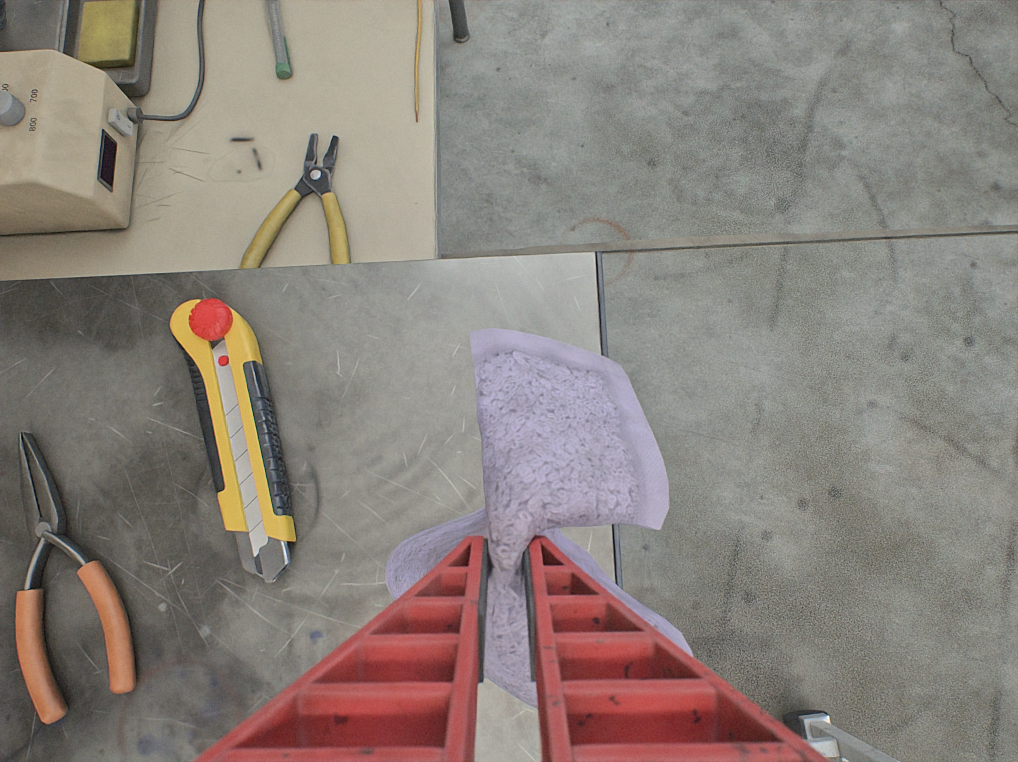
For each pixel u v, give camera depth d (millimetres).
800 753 89
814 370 1346
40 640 414
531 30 1539
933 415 1316
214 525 431
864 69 1478
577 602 135
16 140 556
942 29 1489
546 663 112
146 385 453
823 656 1235
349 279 462
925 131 1440
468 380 443
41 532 425
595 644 119
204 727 406
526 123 1491
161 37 677
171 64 670
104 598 413
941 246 1386
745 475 1310
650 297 1394
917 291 1369
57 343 463
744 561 1277
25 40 655
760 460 1314
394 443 437
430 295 457
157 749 405
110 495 439
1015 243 1380
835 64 1484
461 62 1531
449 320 452
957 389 1324
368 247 619
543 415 180
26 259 633
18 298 471
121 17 661
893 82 1468
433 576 148
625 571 1284
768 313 1374
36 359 461
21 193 564
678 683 106
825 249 1397
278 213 615
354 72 658
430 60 656
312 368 450
